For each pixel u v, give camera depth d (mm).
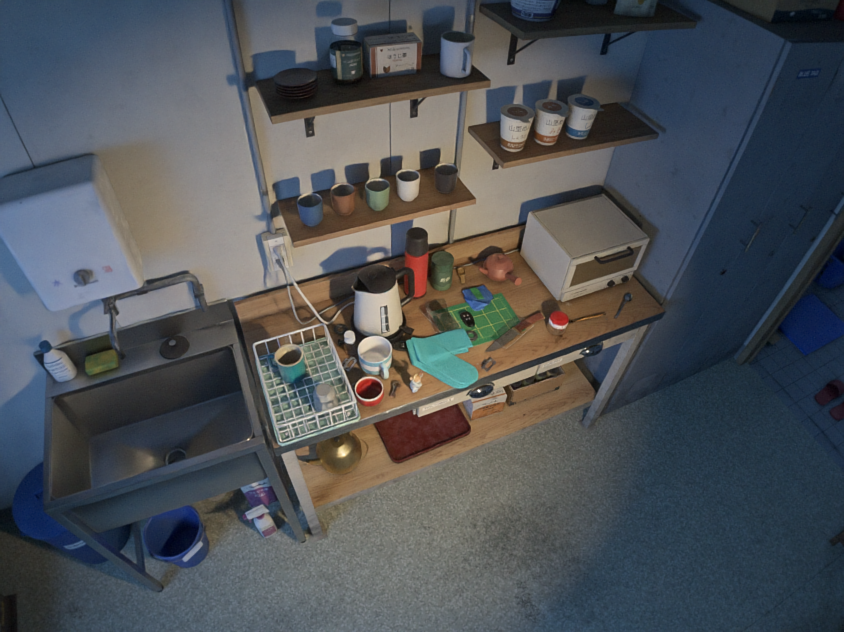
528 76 1533
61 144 1131
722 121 1429
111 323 1379
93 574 1907
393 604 1912
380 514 2151
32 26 938
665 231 1777
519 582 1979
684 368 2478
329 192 1525
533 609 1910
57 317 1449
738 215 1649
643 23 1287
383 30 1266
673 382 2558
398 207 1486
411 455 2098
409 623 1868
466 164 1683
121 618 1808
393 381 1583
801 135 1472
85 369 1528
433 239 1866
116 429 1707
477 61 1431
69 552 1799
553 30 1201
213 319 1689
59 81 1037
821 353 2799
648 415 2508
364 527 2111
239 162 1364
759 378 2672
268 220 1503
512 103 1582
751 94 1313
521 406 2294
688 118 1541
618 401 2402
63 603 1819
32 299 1372
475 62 1431
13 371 1507
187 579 1929
